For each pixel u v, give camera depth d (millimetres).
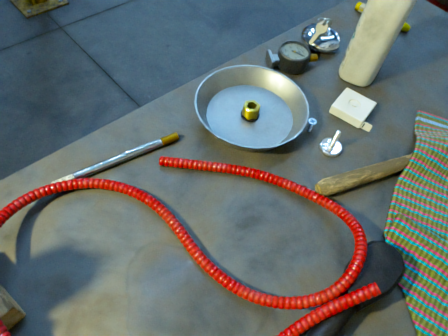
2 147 1552
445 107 592
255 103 527
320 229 456
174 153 500
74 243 422
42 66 1824
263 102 557
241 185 481
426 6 746
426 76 629
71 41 1939
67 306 385
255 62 613
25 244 416
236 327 387
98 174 473
